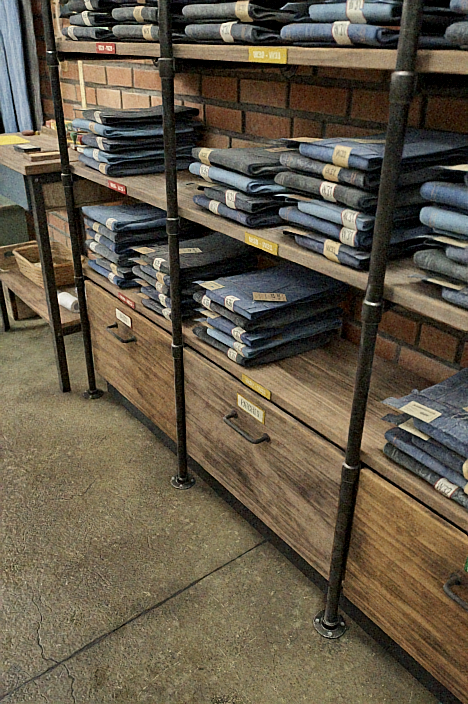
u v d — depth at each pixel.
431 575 1.043
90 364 2.139
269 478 1.385
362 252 1.013
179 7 1.340
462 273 0.843
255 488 1.451
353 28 0.871
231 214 1.242
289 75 1.433
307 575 1.463
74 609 1.379
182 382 1.605
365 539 1.163
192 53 1.187
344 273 1.024
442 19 0.903
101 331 1.973
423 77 0.812
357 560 1.203
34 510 1.665
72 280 2.437
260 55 1.033
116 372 1.970
